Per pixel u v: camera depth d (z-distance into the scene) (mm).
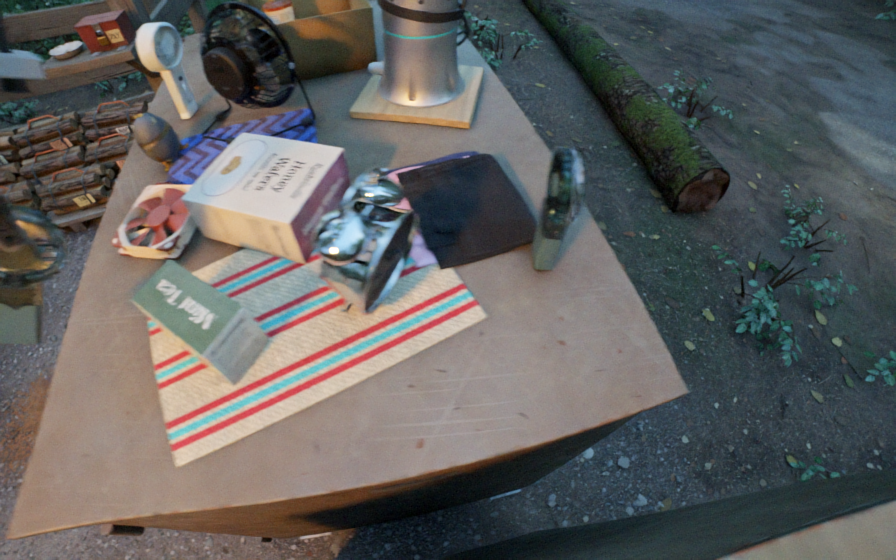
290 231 442
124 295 470
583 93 2509
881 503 152
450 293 470
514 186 548
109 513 322
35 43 3369
